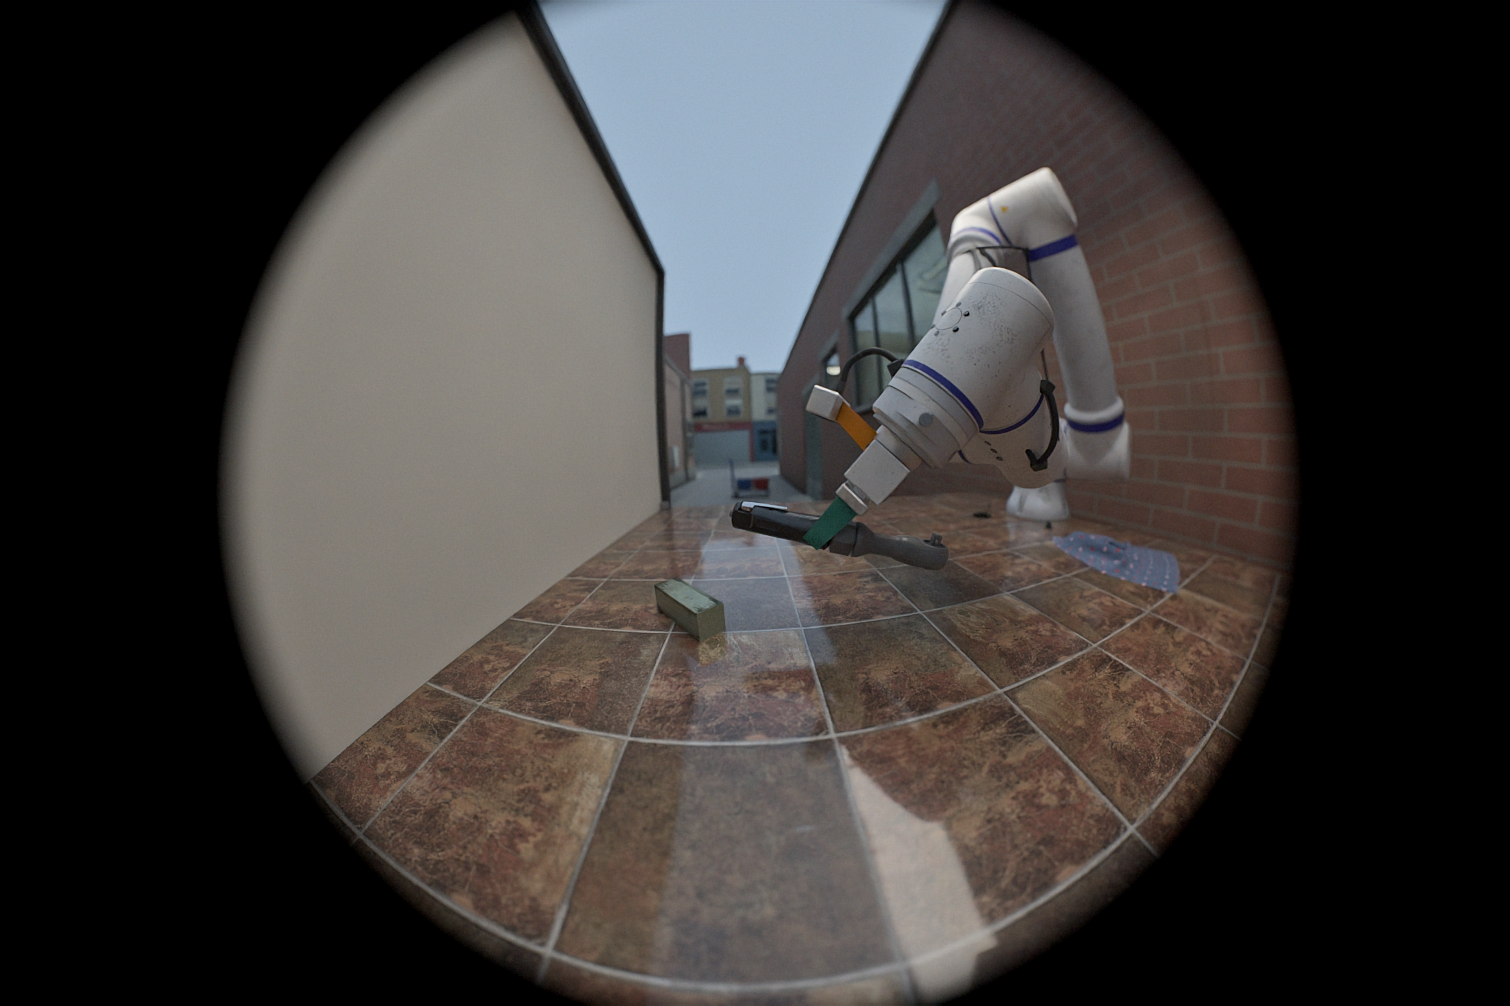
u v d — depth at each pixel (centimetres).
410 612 16.5
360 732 7.4
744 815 11.5
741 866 8.4
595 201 45.2
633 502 81.2
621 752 15.3
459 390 24.0
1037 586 32.4
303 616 6.1
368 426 13.2
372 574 13.1
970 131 72.1
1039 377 21.4
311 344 6.4
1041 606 27.5
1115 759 7.3
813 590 41.0
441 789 7.8
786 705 20.6
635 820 10.5
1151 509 48.5
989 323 19.2
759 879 7.7
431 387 20.0
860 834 9.7
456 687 17.0
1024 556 43.2
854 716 18.7
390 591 14.7
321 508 8.9
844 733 17.2
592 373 57.1
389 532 15.5
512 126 16.6
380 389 13.9
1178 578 20.5
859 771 13.9
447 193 13.8
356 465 12.2
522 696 18.6
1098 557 35.5
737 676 24.3
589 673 23.3
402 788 6.1
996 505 86.7
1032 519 64.8
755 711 20.0
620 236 61.4
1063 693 14.7
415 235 12.6
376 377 13.3
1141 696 10.1
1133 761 6.3
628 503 77.6
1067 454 26.2
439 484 21.9
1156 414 44.5
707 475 1424.2
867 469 27.0
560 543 45.4
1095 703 12.2
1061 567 36.0
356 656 9.7
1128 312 45.7
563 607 35.3
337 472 10.4
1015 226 35.3
